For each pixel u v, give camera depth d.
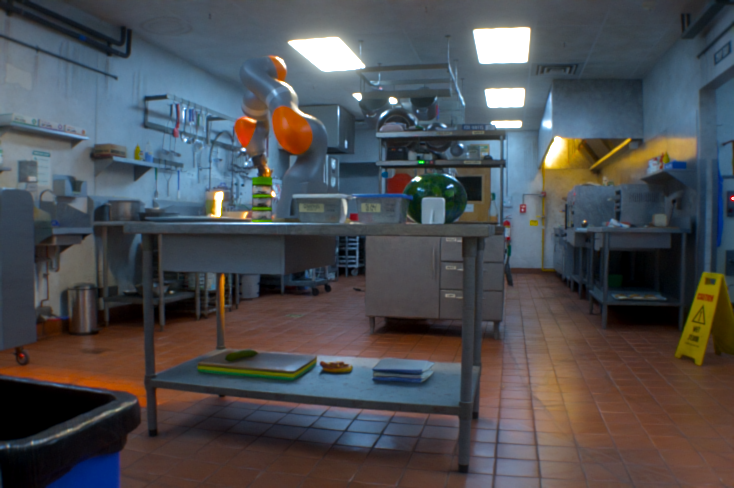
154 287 4.763
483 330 4.932
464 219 11.056
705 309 3.606
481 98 8.144
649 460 2.064
